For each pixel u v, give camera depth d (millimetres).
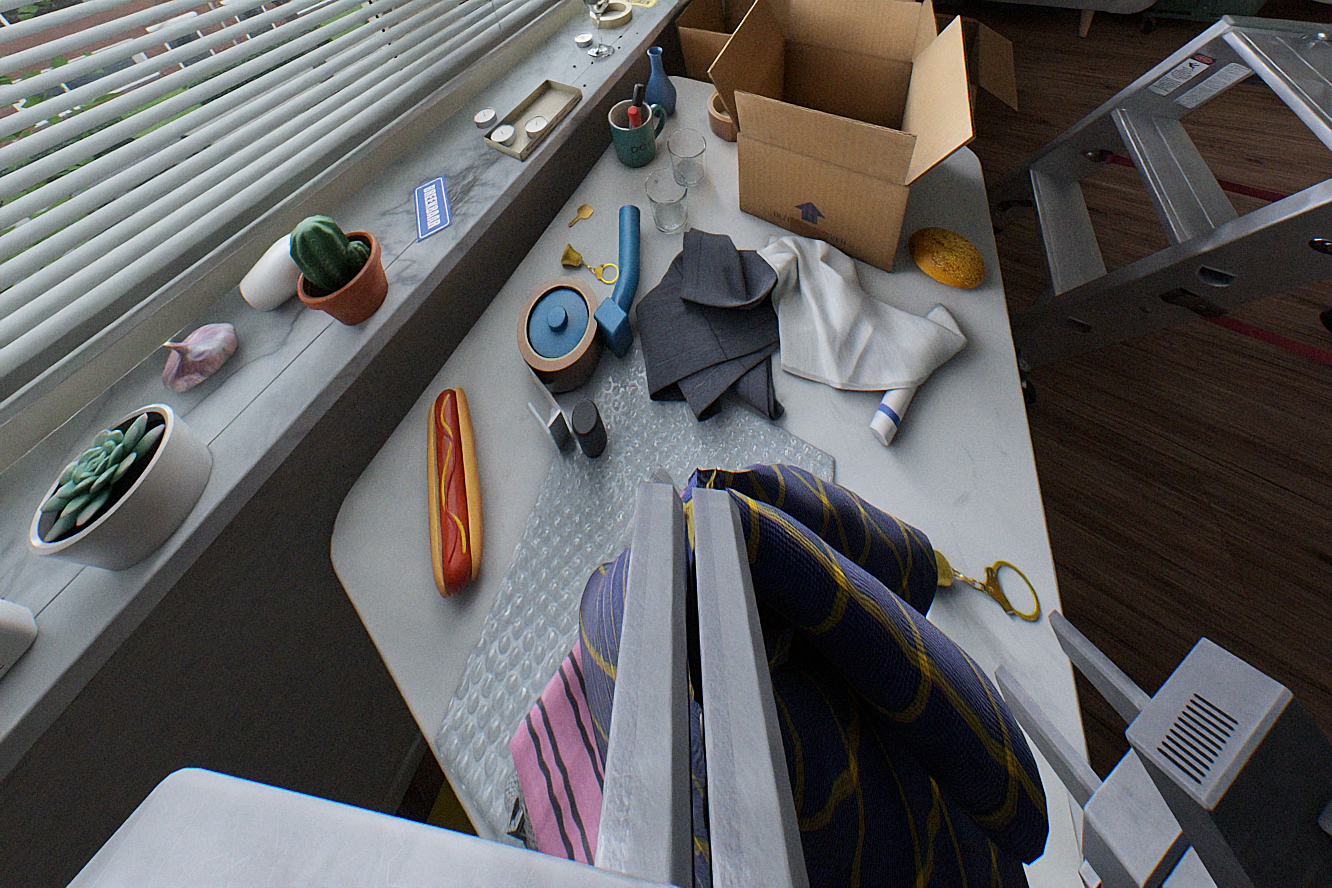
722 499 80
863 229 519
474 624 343
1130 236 1156
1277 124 1386
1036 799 92
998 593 318
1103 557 720
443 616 349
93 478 309
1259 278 608
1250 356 911
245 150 444
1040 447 841
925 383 432
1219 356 918
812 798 79
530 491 406
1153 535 732
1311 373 874
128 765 361
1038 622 307
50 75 328
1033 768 95
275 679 458
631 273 536
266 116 458
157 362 455
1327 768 168
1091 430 851
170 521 331
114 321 369
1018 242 1186
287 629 463
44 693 277
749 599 62
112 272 362
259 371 431
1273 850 158
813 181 530
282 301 479
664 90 818
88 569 324
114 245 361
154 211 385
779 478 124
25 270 324
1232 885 162
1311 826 161
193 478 348
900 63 653
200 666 398
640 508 78
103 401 429
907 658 94
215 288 505
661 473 392
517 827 260
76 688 289
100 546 300
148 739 371
